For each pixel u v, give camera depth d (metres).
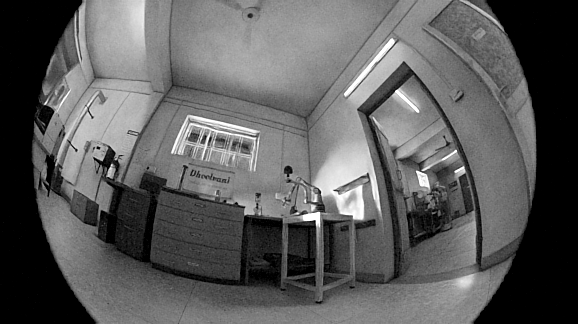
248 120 2.895
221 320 0.463
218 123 2.677
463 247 0.727
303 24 1.755
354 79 2.089
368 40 1.797
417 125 3.370
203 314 0.472
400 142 4.131
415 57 1.052
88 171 1.129
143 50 1.703
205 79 2.582
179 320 0.322
